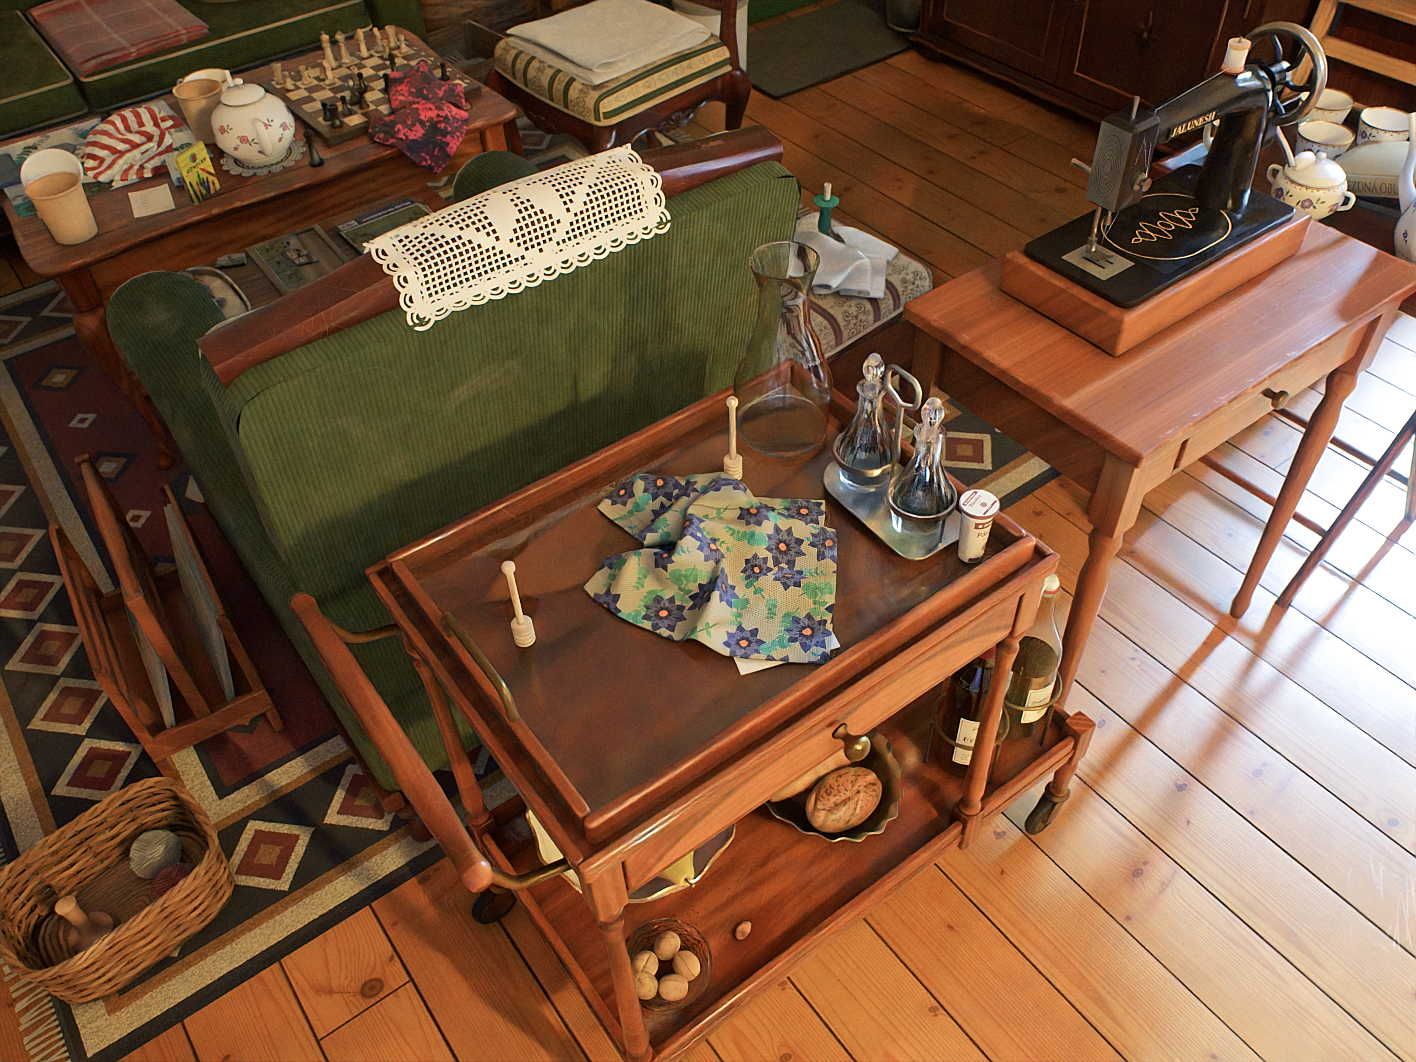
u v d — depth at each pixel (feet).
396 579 3.811
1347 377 5.431
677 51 8.948
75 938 5.460
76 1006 5.341
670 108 9.018
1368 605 6.769
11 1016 5.346
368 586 4.757
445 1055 5.147
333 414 3.993
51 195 6.877
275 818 6.005
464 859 2.958
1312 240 5.264
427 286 3.936
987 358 4.743
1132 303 4.606
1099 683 6.446
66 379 8.776
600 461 4.128
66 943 5.539
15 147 7.798
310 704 6.518
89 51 9.444
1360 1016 5.117
